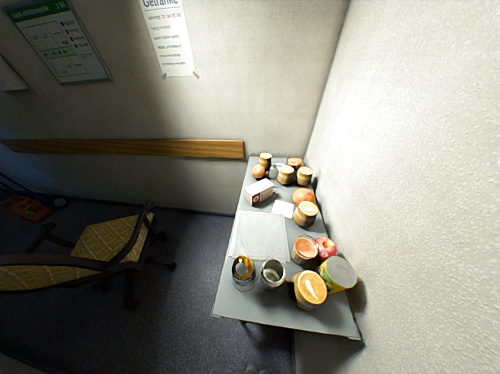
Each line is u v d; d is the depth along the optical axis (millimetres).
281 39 550
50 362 764
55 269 496
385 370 243
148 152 1073
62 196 1761
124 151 1097
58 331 871
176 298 1028
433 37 205
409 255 228
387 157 289
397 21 270
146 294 1047
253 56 602
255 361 780
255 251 455
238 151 963
